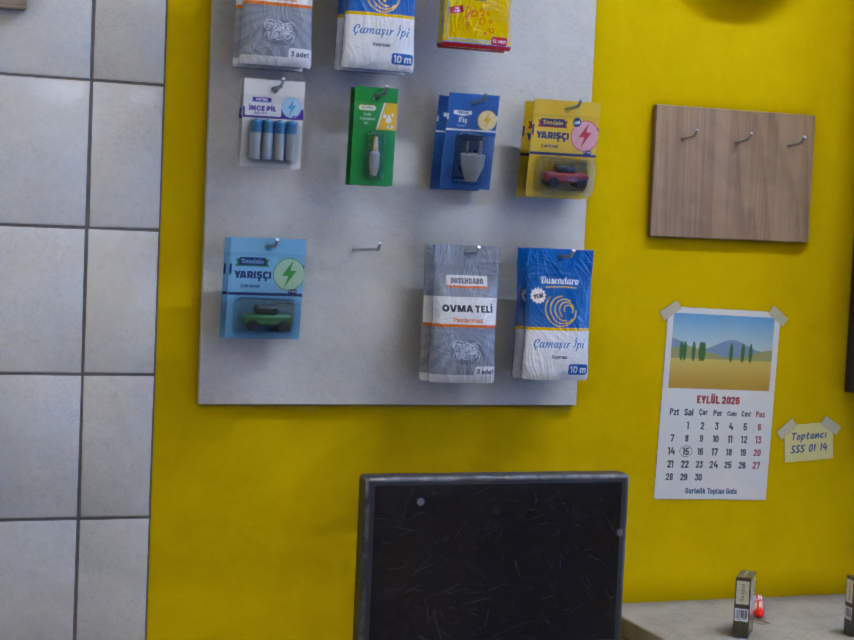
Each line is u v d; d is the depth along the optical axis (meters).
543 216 2.511
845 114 2.688
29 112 2.256
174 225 2.336
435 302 2.378
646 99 2.567
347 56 2.301
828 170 2.686
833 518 2.740
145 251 2.323
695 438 2.640
